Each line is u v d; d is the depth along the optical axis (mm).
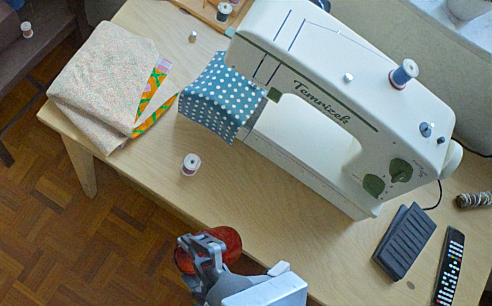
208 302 546
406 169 572
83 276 1521
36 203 1579
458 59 720
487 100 749
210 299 544
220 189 826
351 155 696
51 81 1458
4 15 1107
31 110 1659
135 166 838
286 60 586
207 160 839
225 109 763
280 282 479
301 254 796
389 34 804
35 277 1521
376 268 785
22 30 1229
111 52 853
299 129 759
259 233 807
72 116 839
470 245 789
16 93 1676
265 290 472
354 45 582
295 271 789
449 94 808
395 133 551
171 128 854
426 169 553
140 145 847
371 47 582
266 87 678
